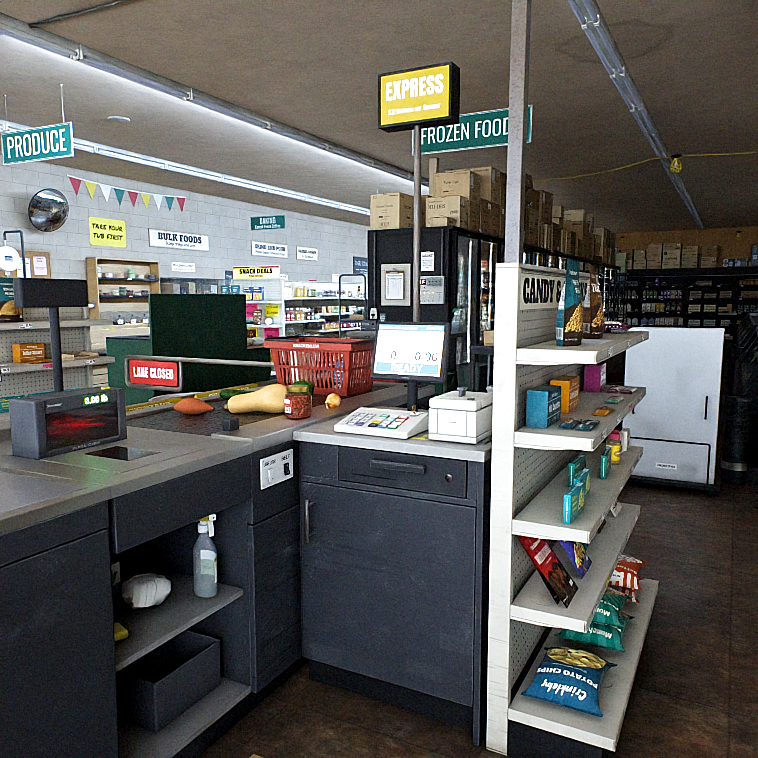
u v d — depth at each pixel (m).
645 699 2.178
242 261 13.934
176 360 3.758
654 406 4.535
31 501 1.387
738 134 8.282
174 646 2.121
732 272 18.558
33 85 6.331
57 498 1.409
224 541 2.021
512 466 1.802
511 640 1.887
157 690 1.815
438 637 1.967
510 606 1.854
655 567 3.227
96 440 1.905
